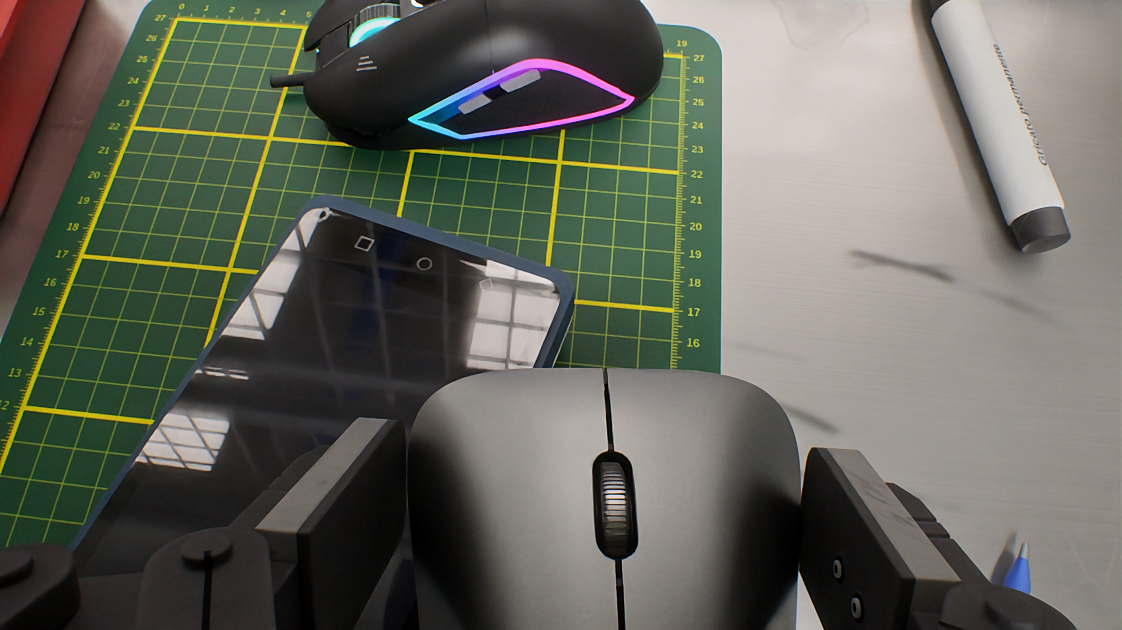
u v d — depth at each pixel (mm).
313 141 235
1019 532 191
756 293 218
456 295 182
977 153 240
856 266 222
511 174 231
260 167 231
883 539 81
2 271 219
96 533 146
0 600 63
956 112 246
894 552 79
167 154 232
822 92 249
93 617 69
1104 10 267
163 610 63
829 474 100
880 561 80
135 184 228
